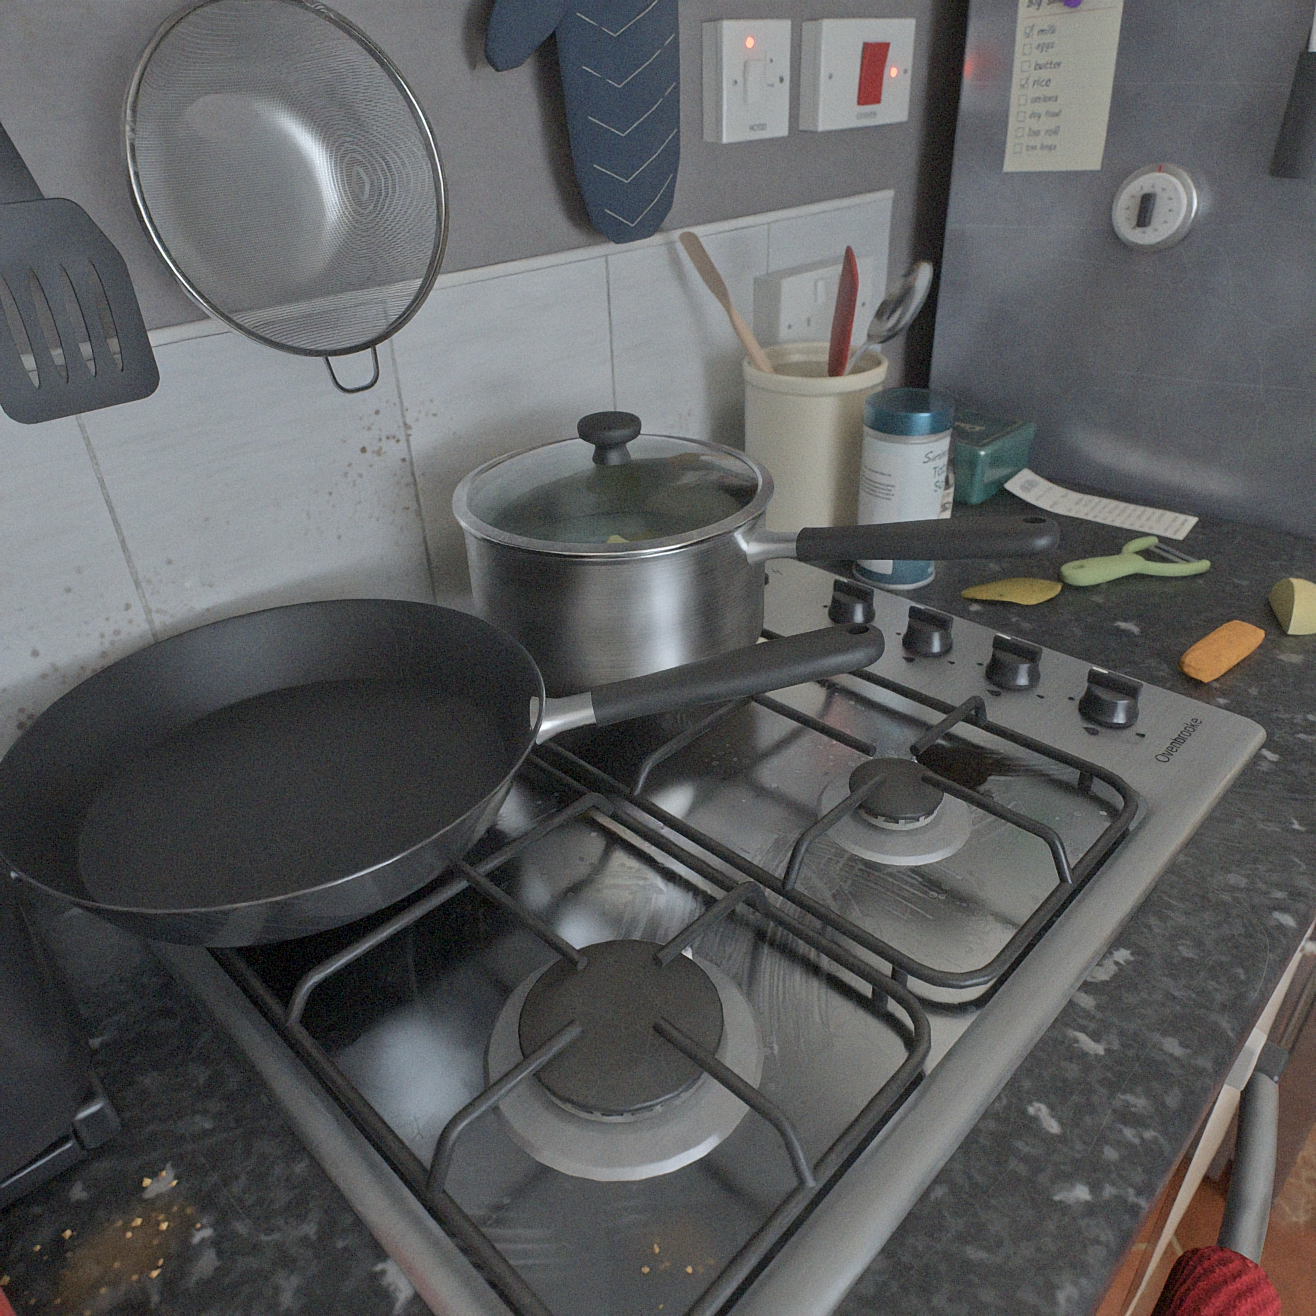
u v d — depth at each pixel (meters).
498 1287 0.365
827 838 0.568
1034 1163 0.402
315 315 0.608
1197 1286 0.550
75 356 0.498
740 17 0.814
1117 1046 0.447
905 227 1.081
